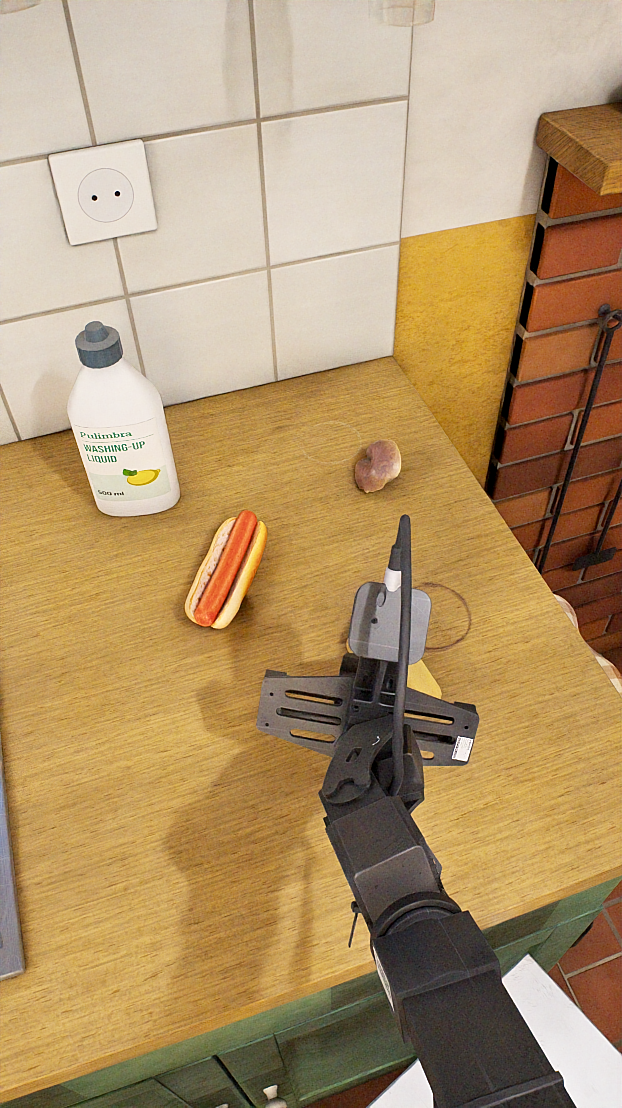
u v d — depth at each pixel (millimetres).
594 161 750
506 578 753
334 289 884
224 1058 687
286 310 884
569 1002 600
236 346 897
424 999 316
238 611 736
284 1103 887
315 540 790
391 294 913
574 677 682
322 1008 658
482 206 876
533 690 675
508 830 597
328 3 670
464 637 711
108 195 722
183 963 542
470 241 904
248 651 707
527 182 871
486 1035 295
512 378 1062
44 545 794
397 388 940
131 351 858
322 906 565
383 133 771
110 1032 515
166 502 811
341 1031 778
